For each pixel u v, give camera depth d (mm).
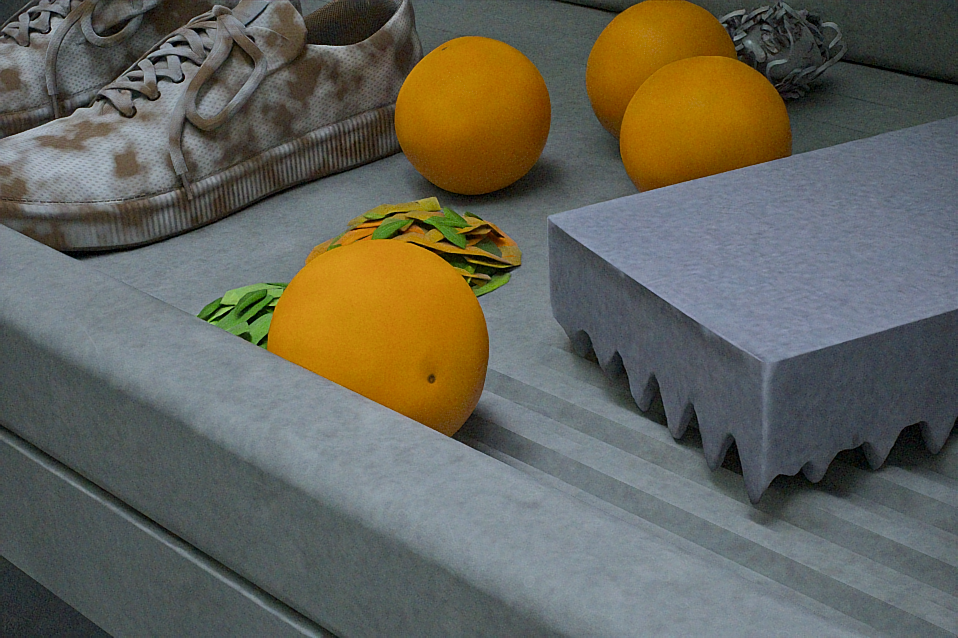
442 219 682
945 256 537
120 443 515
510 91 727
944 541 494
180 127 728
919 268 530
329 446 449
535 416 574
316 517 444
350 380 501
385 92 800
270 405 471
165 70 743
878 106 842
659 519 510
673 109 680
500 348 622
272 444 456
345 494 434
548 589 387
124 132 729
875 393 502
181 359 500
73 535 564
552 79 910
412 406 505
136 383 497
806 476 510
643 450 546
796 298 515
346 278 508
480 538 406
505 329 636
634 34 759
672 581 385
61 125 738
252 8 768
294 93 765
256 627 490
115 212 714
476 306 525
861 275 528
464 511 416
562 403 571
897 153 621
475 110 723
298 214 752
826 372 490
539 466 543
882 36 881
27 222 706
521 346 623
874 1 878
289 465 449
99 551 553
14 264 572
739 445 503
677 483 531
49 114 846
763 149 680
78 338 521
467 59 732
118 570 547
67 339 523
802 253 545
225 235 735
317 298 507
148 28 878
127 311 533
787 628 367
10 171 710
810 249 548
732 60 696
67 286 553
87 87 863
